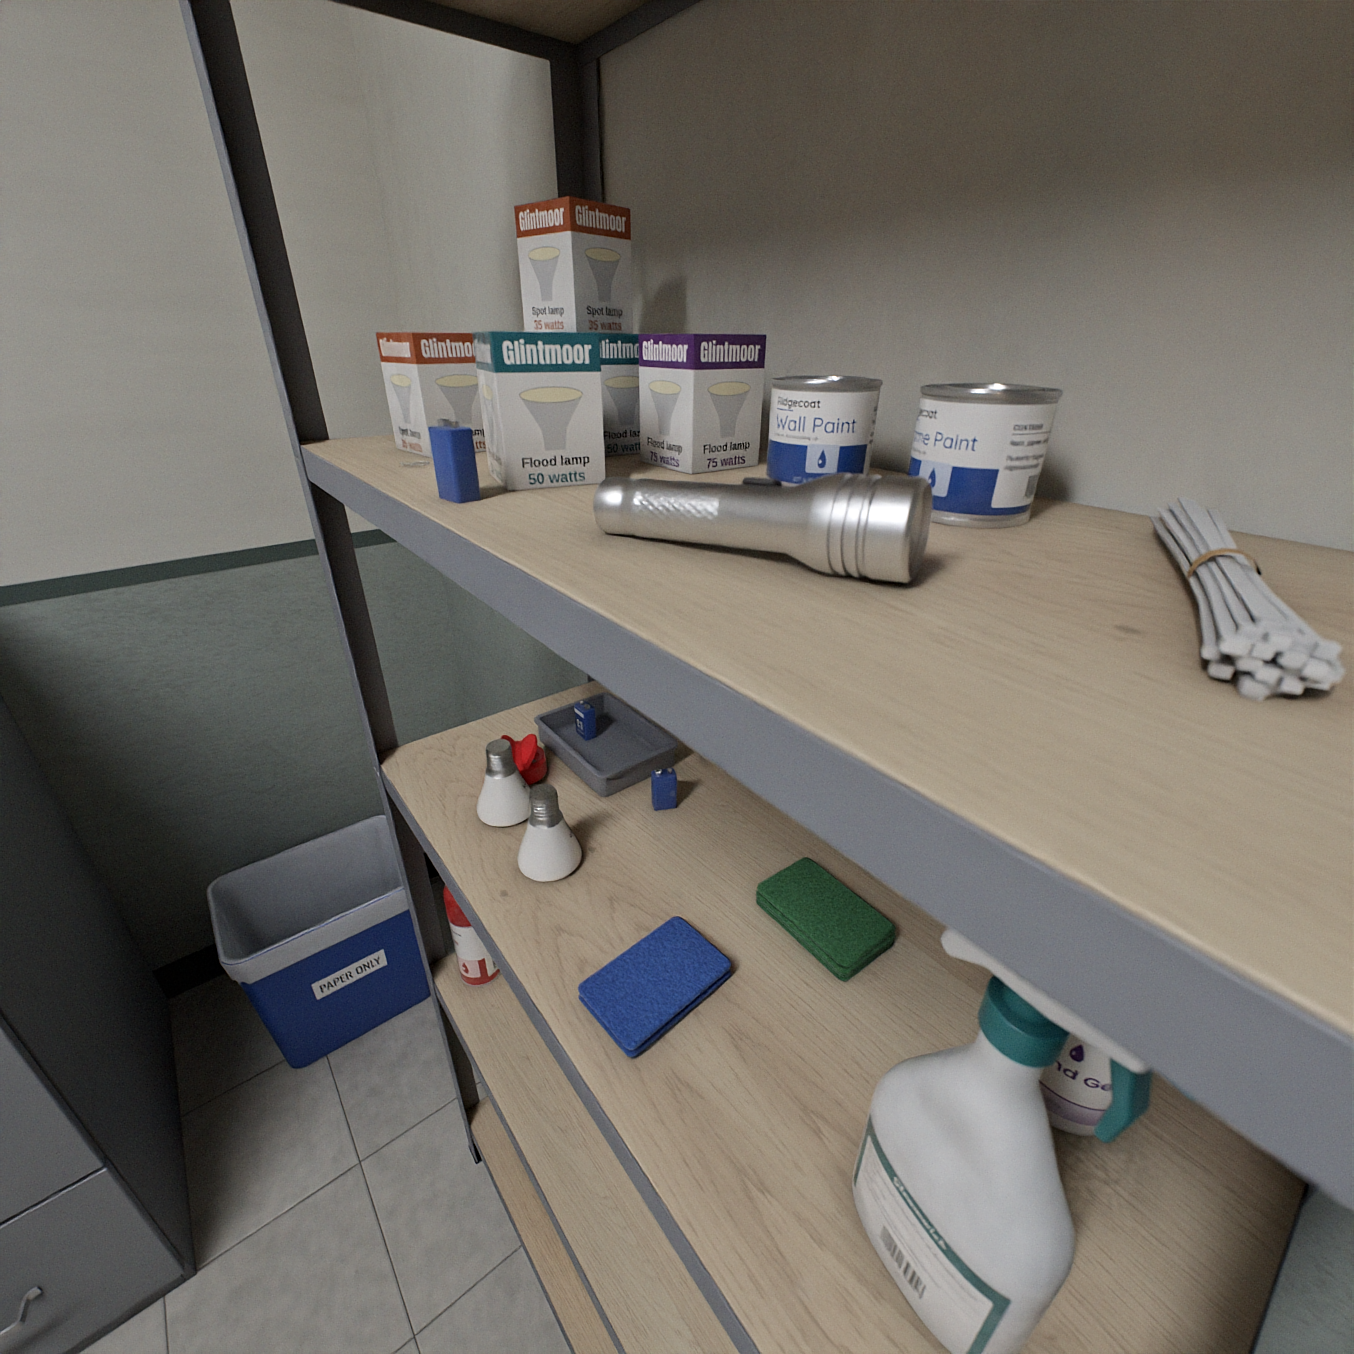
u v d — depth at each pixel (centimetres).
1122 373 39.4
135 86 97.9
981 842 14.2
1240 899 12.3
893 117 45.6
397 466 52.8
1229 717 18.3
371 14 103.2
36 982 87.0
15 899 89.6
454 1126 127.8
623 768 74.0
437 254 108.8
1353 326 31.6
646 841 68.3
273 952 120.1
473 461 40.7
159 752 132.3
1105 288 38.9
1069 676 20.5
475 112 87.5
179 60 99.6
